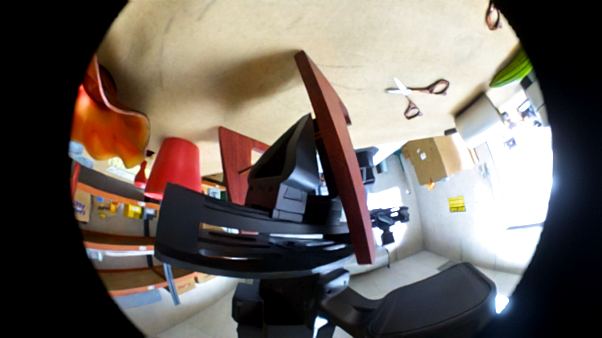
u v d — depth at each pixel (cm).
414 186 292.8
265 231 5.2
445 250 158.2
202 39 5.6
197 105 11.5
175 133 14.3
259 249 5.9
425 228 240.2
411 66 10.2
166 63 5.6
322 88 8.7
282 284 5.4
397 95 14.7
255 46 7.8
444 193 185.2
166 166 12.3
